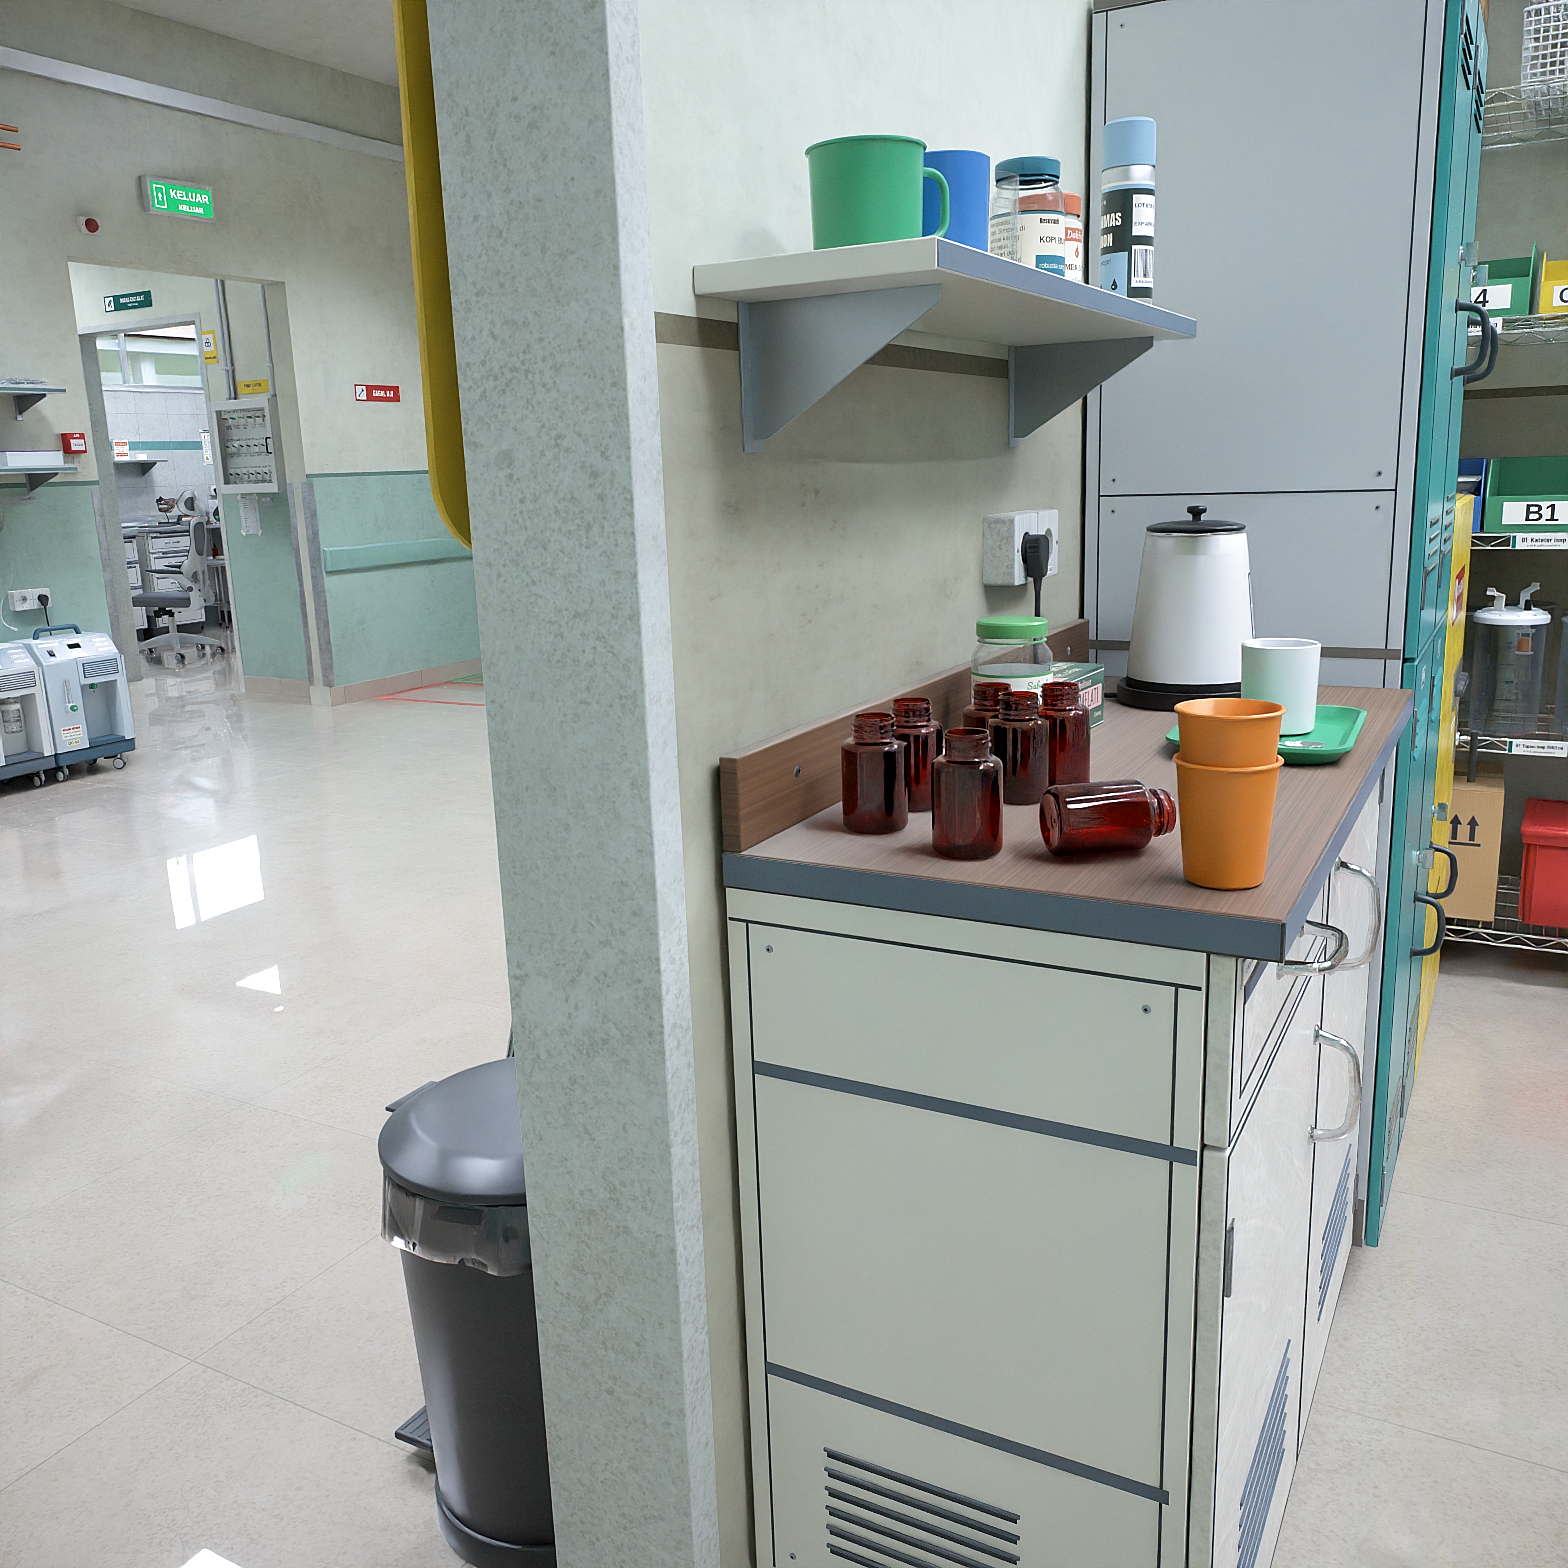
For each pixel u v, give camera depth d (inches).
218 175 259.20
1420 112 64.56
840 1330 46.25
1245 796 37.65
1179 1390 40.55
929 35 54.31
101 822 199.31
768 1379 48.28
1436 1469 64.85
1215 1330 39.68
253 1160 98.44
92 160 237.01
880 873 41.64
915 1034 42.38
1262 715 37.10
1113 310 52.03
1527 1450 65.86
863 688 53.57
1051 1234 41.54
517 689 42.51
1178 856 42.02
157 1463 68.29
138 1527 64.14
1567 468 121.09
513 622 42.02
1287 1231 51.11
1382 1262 81.35
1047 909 39.19
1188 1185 39.04
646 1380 46.12
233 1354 76.62
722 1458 48.27
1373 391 68.00
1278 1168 47.63
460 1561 61.45
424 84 40.91
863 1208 44.73
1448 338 71.77
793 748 46.61
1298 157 67.44
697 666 42.84
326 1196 93.14
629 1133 44.14
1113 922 38.31
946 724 58.65
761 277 39.88
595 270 37.98
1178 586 64.57
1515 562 128.61
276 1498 65.66
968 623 62.89
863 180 40.20
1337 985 59.66
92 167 237.11
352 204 288.12
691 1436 45.92
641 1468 47.13
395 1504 65.00
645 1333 45.68
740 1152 46.73
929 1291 44.15
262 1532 63.57
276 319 277.70
